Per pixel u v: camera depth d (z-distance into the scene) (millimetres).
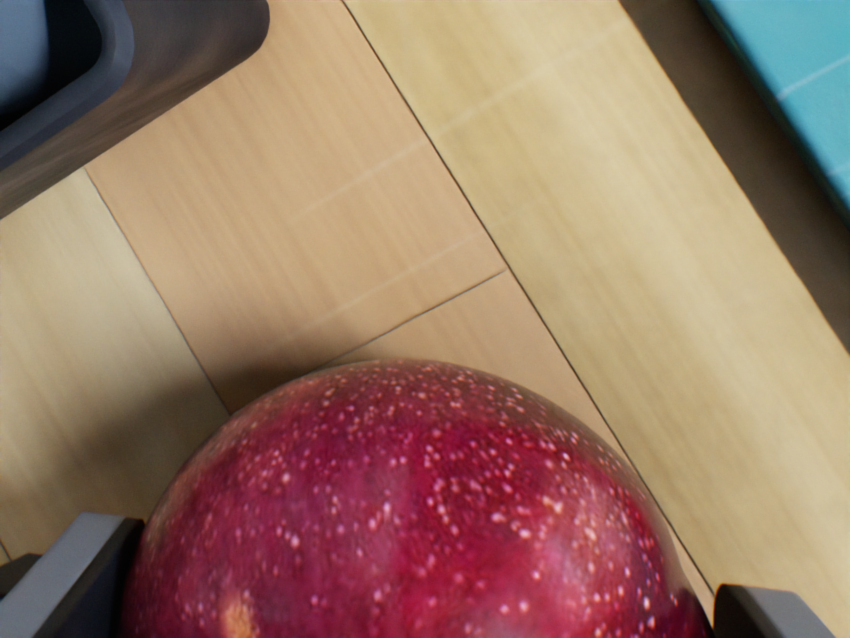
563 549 85
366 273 128
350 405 96
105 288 139
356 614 82
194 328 135
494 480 88
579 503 89
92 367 140
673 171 116
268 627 84
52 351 142
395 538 84
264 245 131
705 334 116
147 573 97
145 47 89
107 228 138
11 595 91
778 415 115
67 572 97
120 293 138
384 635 81
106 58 86
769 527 116
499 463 89
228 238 133
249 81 130
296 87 128
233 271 133
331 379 102
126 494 140
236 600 87
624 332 119
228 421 106
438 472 88
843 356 112
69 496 143
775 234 113
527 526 85
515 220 122
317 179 128
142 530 113
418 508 86
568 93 119
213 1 107
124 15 86
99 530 107
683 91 115
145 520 140
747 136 113
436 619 81
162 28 93
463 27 121
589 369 121
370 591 83
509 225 122
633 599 86
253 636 85
